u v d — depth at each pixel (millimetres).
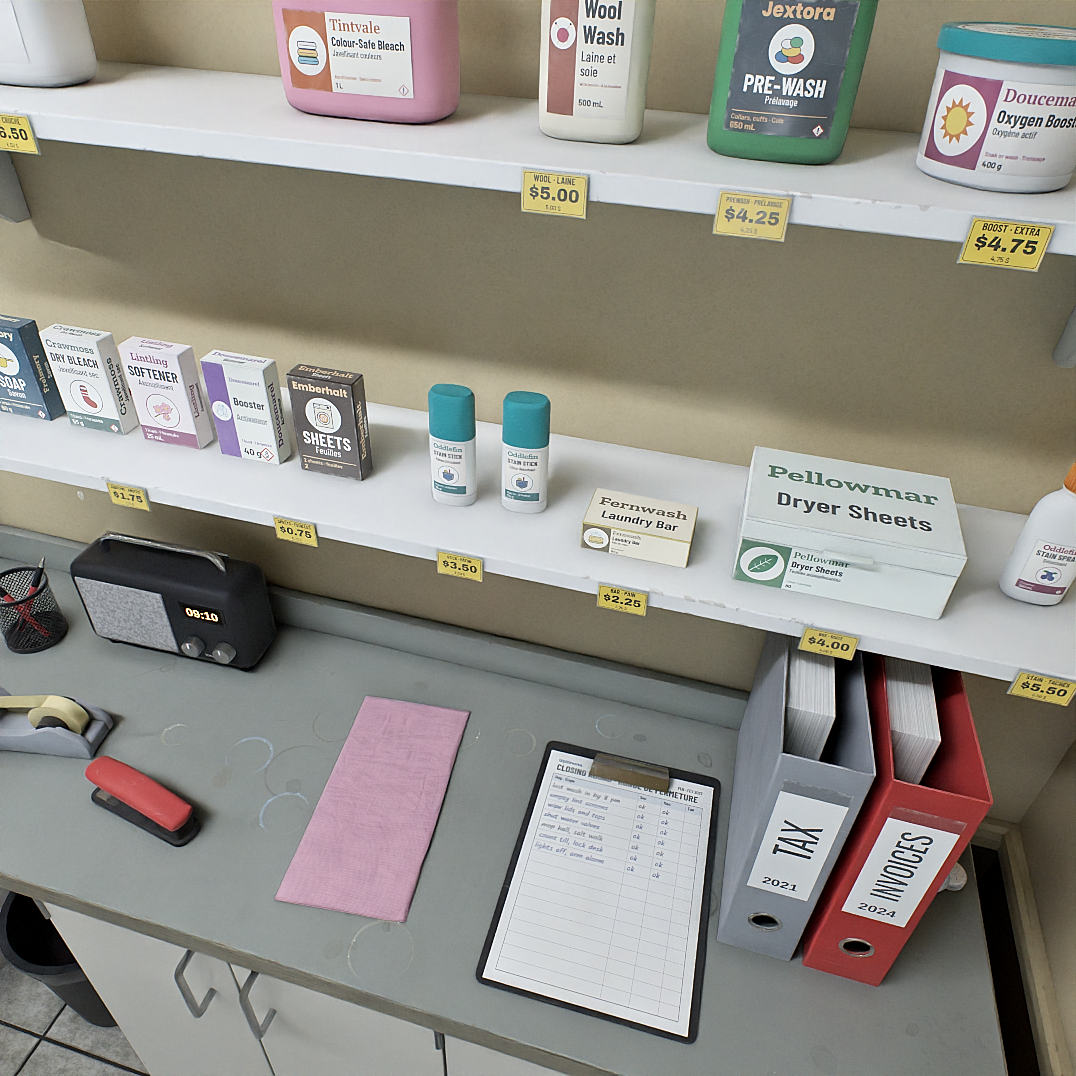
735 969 851
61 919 1013
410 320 900
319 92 617
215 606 1067
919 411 804
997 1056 793
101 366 845
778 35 518
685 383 854
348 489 827
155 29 791
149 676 1144
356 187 828
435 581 1125
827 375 808
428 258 852
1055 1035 880
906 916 761
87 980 1440
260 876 914
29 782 1000
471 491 802
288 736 1070
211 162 856
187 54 797
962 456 818
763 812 731
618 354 856
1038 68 473
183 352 818
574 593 1067
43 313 1038
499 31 711
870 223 502
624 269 802
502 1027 798
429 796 1000
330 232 865
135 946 997
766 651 945
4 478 1250
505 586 1094
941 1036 806
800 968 854
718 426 872
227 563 1107
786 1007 822
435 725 1088
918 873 721
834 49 516
